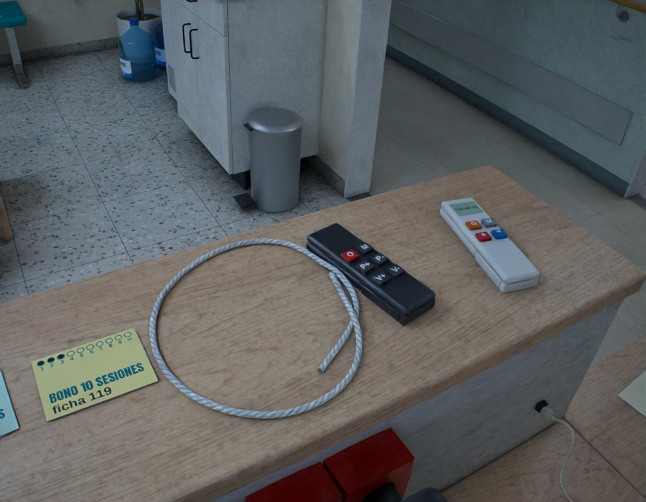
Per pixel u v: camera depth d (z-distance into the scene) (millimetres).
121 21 3703
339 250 654
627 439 871
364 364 556
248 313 599
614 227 2677
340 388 525
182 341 563
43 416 484
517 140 3311
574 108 2991
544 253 712
